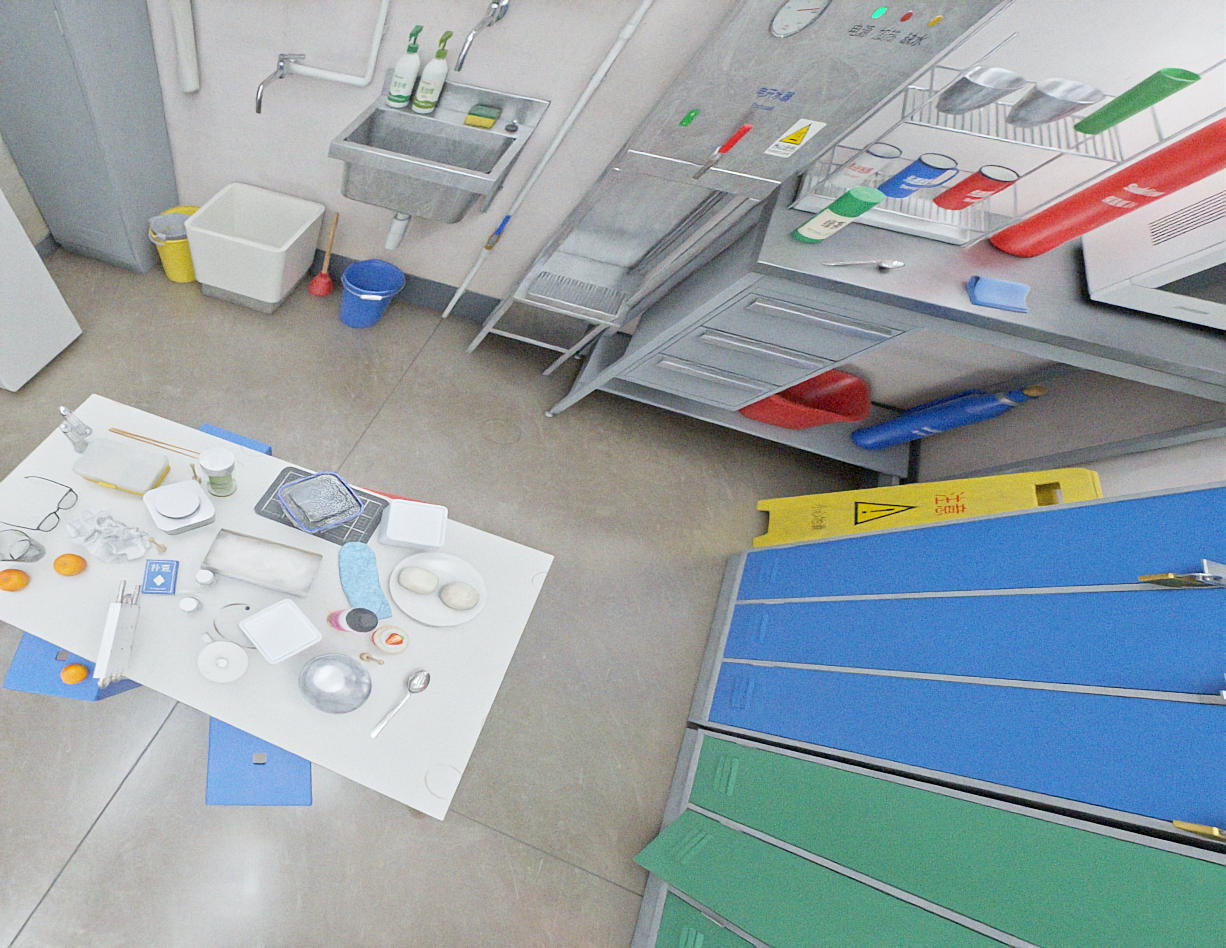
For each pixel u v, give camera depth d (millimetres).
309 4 1298
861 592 1187
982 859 787
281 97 1550
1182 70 853
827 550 1327
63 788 1324
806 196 1170
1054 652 852
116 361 1993
